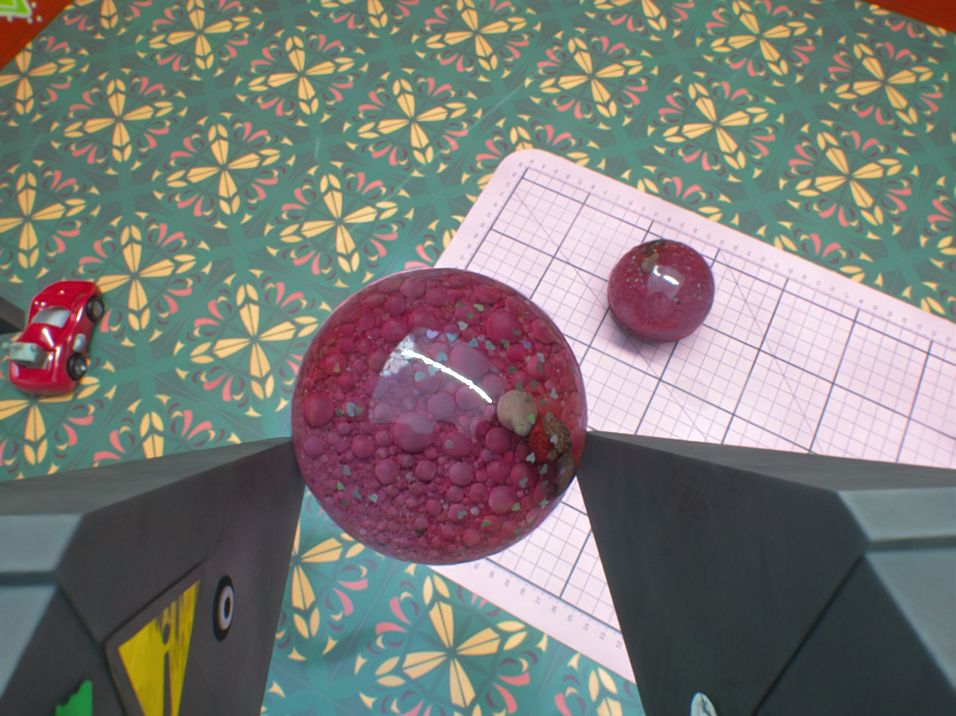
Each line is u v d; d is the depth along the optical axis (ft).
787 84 1.592
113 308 1.388
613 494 0.381
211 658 0.248
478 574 1.165
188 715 0.222
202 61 1.652
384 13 1.704
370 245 1.436
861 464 0.235
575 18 1.686
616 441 0.374
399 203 1.476
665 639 0.300
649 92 1.588
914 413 1.264
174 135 1.562
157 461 0.283
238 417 1.291
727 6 1.696
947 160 1.500
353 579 1.172
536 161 1.506
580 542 1.183
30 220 1.477
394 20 1.694
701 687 0.260
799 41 1.646
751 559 0.220
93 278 1.416
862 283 1.382
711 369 1.306
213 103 1.598
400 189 1.491
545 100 1.583
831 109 1.561
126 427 1.287
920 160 1.501
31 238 1.459
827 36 1.652
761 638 0.213
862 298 1.360
